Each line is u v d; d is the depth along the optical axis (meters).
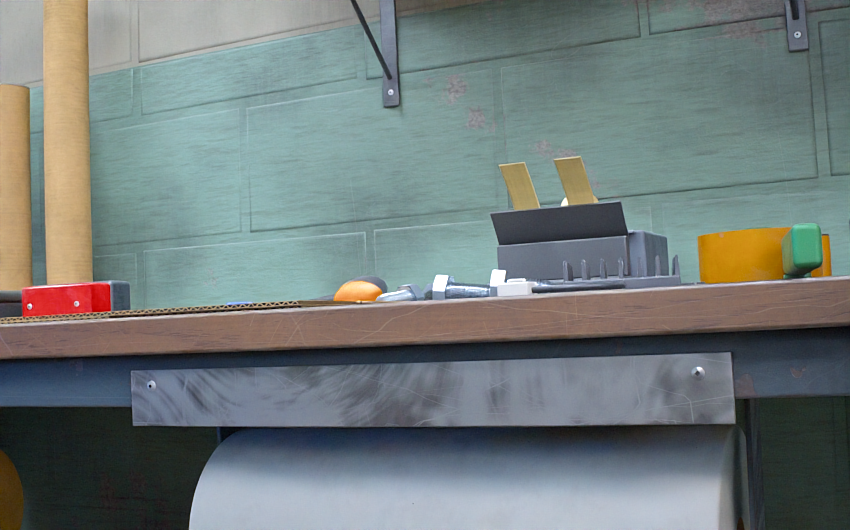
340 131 1.553
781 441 1.274
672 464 0.707
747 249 0.928
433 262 1.481
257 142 1.613
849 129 1.254
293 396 0.758
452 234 1.471
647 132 1.359
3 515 1.090
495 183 1.447
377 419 0.729
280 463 0.835
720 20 1.324
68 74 1.660
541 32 1.426
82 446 1.737
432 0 1.498
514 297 0.668
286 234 1.586
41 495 1.776
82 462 1.736
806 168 1.273
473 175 1.461
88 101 1.690
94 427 1.727
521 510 0.728
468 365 0.702
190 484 1.641
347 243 1.539
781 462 1.273
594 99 1.391
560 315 0.654
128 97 1.725
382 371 0.729
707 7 1.332
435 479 0.769
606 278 0.827
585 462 0.734
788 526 1.267
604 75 1.387
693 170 1.332
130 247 1.712
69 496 1.748
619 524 0.696
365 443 0.827
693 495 0.685
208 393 0.790
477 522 0.738
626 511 0.697
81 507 1.736
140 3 1.722
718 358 0.634
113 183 1.731
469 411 0.701
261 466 0.839
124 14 1.737
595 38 1.393
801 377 0.615
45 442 1.775
